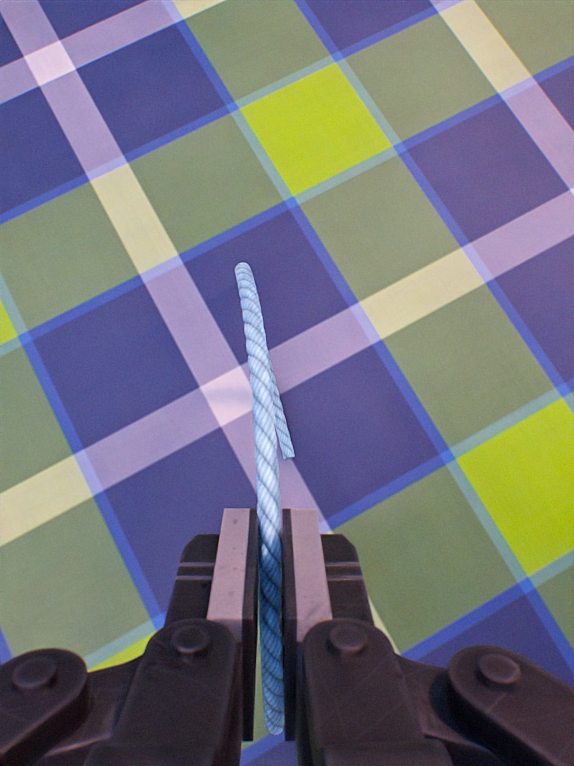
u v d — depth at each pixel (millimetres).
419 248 257
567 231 258
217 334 249
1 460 238
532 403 241
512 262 255
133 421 241
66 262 257
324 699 74
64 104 275
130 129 272
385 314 250
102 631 223
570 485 234
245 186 265
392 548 229
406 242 258
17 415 242
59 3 288
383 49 280
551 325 249
